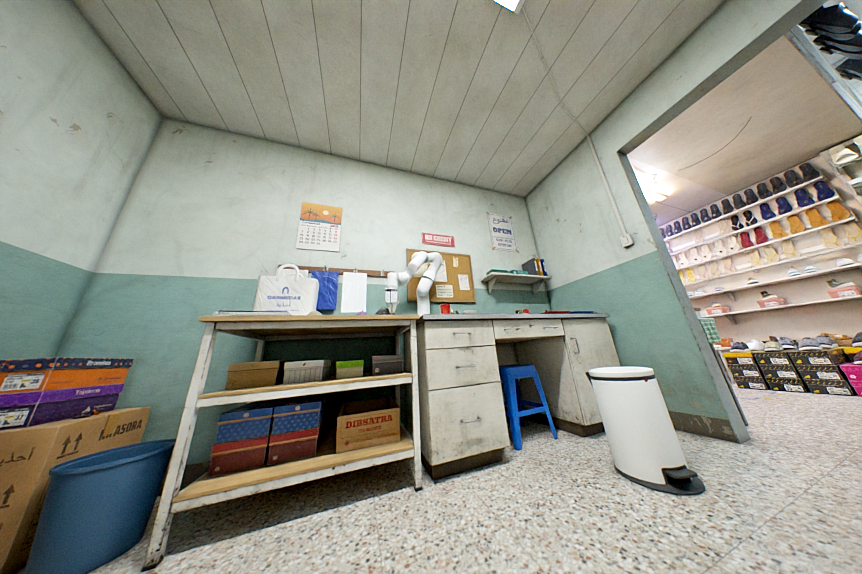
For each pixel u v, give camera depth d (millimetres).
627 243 1661
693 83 1379
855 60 1686
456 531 724
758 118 1917
